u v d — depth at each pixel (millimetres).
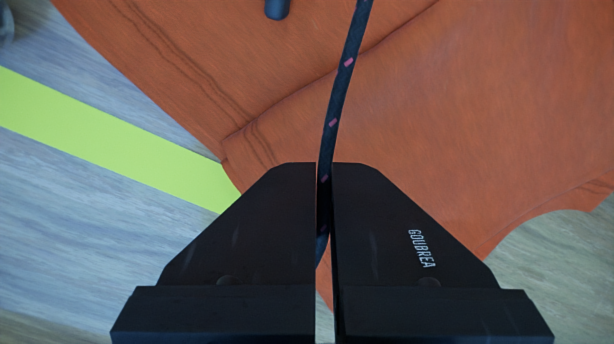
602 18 256
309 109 239
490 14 232
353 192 133
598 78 278
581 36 262
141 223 269
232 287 85
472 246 309
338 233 113
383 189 135
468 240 308
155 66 230
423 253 105
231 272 99
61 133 238
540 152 296
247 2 225
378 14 228
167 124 247
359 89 234
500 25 240
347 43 130
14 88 224
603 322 394
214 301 81
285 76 245
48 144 239
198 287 85
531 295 361
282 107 242
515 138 285
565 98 281
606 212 337
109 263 277
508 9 236
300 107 239
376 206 125
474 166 287
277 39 236
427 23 224
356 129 256
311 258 103
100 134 242
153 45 226
